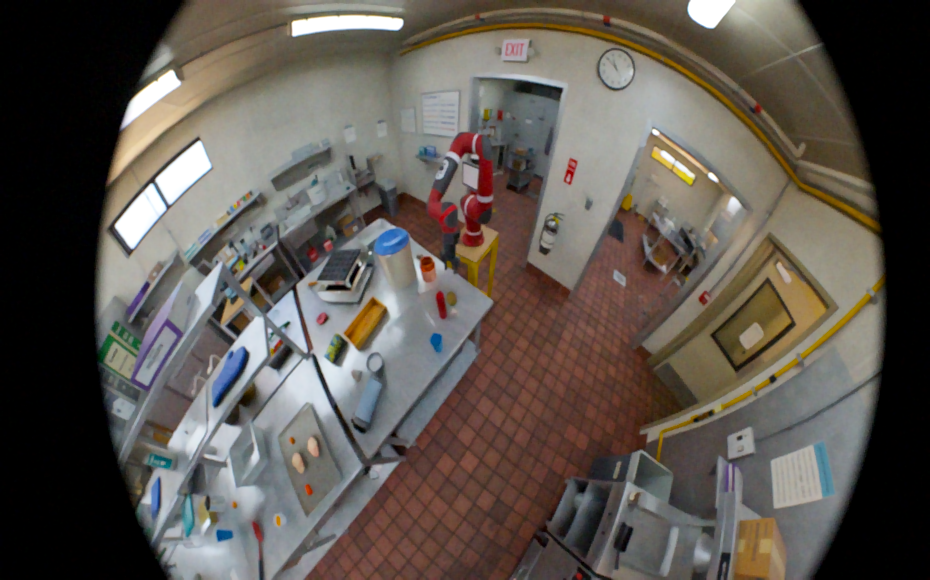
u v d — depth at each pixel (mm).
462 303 1174
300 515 332
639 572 310
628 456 974
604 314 2476
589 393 1791
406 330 1016
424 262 1239
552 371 1915
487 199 1032
